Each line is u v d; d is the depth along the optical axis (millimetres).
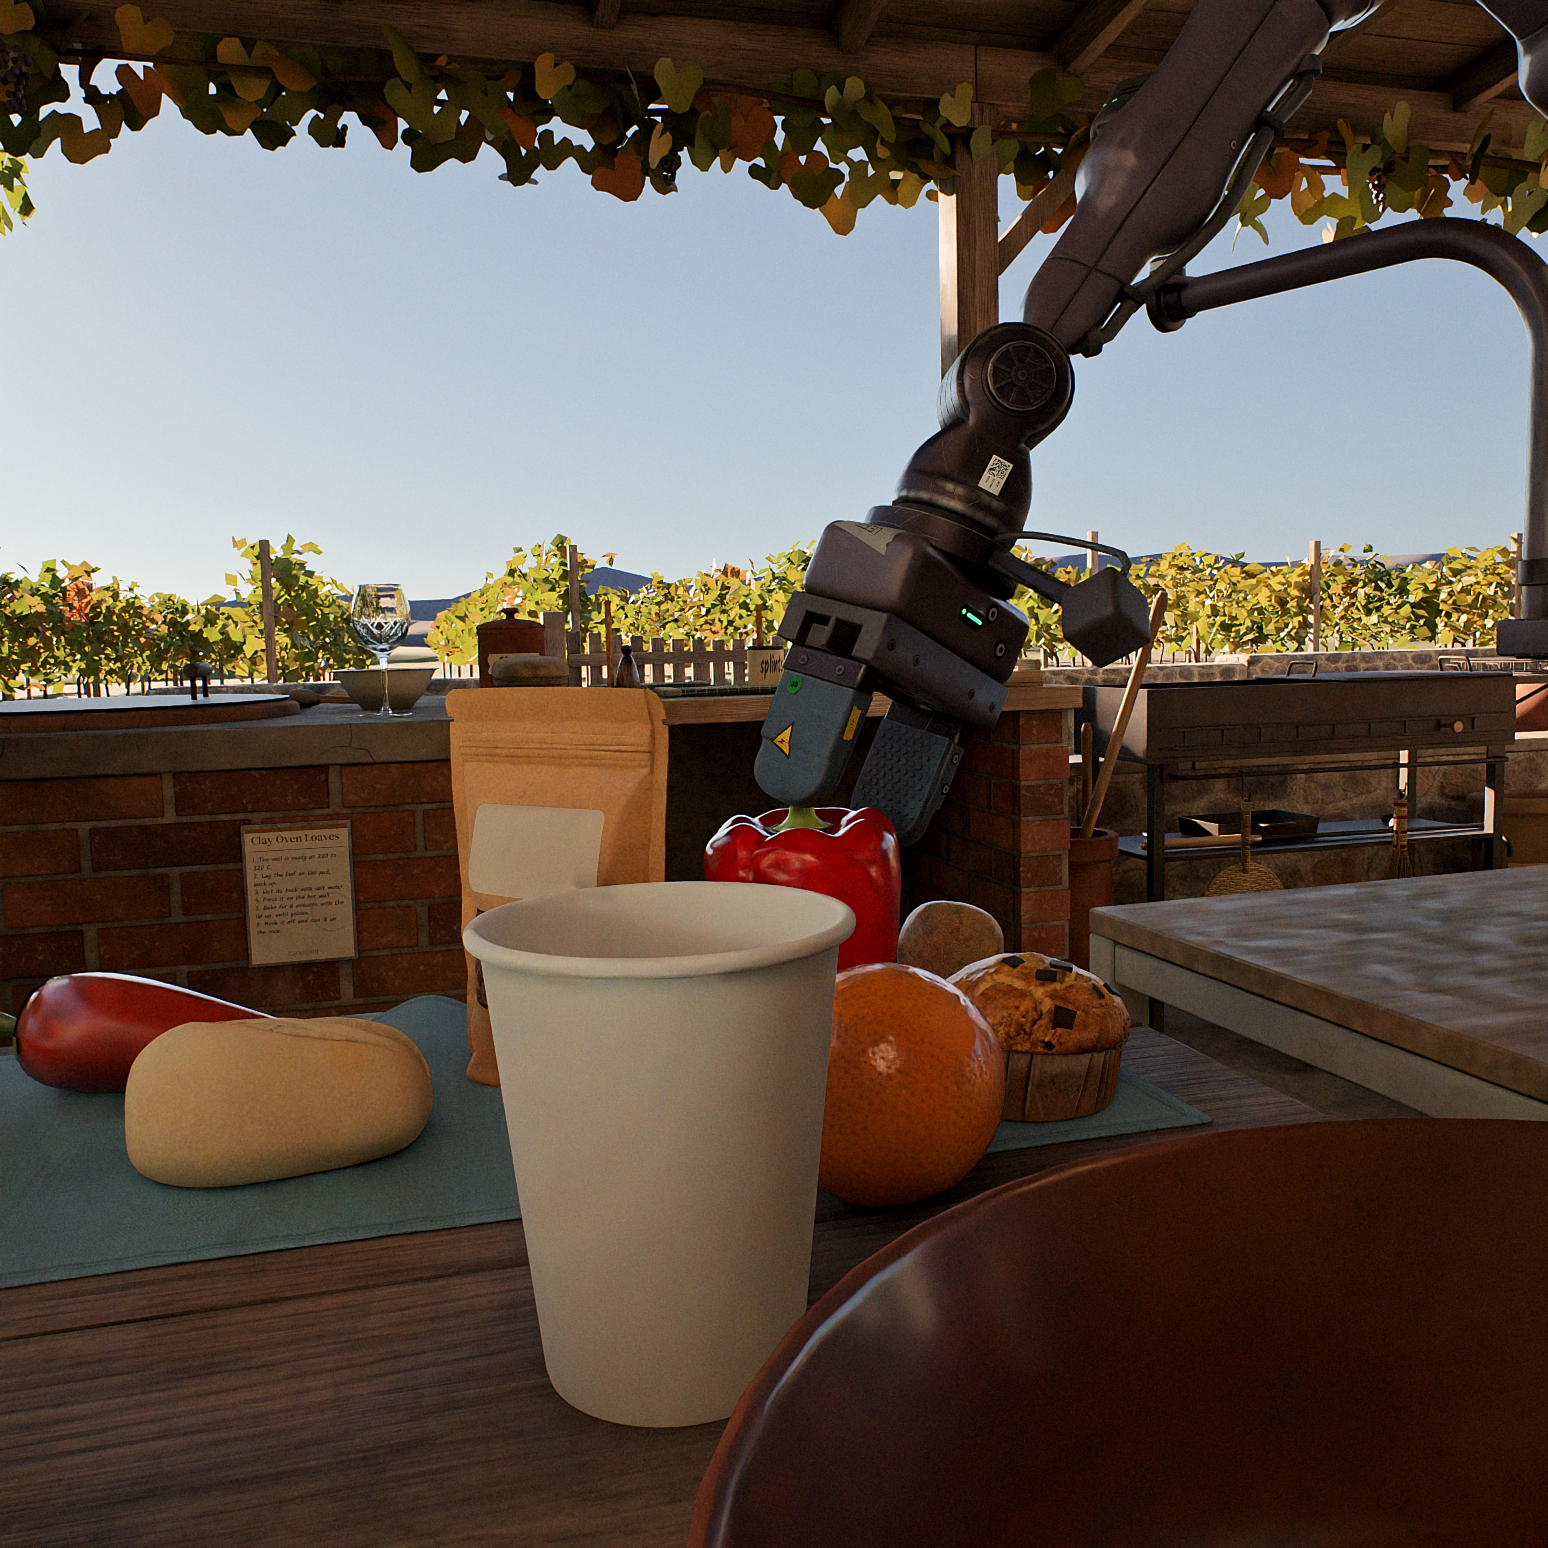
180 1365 324
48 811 1983
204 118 3045
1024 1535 190
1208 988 737
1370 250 925
